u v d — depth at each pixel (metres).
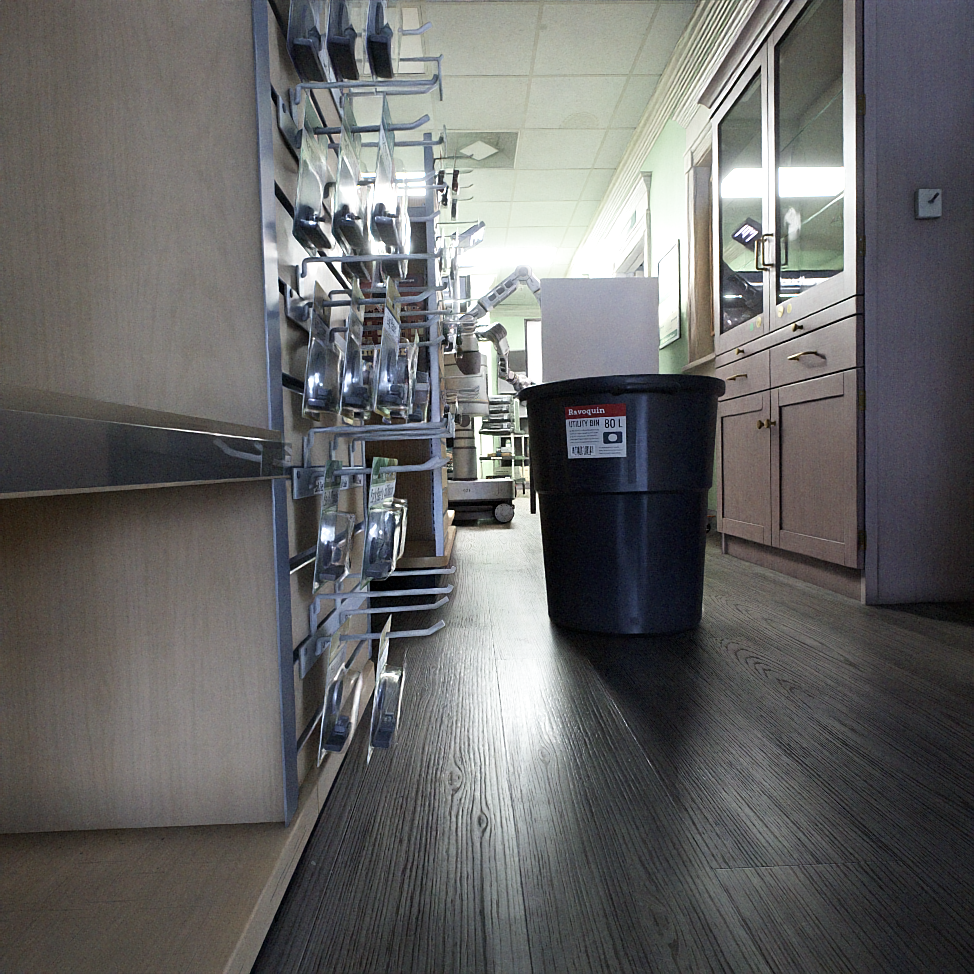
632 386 1.259
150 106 0.452
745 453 2.278
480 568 2.357
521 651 1.306
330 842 0.657
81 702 0.468
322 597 0.572
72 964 0.343
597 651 1.292
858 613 1.544
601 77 3.853
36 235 0.454
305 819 0.495
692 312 3.713
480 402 4.158
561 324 3.768
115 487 0.233
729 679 1.109
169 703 0.470
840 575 1.756
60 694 0.467
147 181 0.454
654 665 1.195
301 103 0.591
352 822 0.693
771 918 0.533
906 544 1.625
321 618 0.613
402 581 1.870
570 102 4.106
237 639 0.470
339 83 0.555
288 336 0.527
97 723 0.469
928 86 1.579
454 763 0.824
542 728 0.925
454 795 0.744
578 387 1.328
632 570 1.365
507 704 1.021
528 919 0.539
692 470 1.366
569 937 0.517
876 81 1.571
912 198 1.589
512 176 5.152
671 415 1.324
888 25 1.570
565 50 3.588
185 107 0.453
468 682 1.129
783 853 0.619
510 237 6.540
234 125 0.455
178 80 0.452
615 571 1.366
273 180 0.489
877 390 1.606
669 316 4.165
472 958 0.498
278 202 0.509
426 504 2.247
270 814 0.476
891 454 1.614
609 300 3.774
